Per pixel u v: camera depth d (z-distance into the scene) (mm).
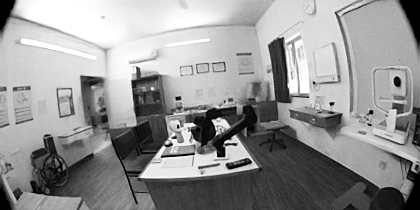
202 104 3491
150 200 1287
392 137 233
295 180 1301
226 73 3434
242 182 694
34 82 943
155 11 2173
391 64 336
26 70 701
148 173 700
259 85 3271
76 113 2116
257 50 3365
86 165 1998
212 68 3410
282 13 1936
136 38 3182
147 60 3335
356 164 834
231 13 2632
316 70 1456
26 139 700
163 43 3287
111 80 3252
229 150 930
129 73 3241
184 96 3487
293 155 1886
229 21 3035
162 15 2384
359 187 605
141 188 1511
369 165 627
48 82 1308
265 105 2526
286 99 2322
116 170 1950
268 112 2532
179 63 3373
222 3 2214
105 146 3228
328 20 1009
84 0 1062
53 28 1122
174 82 3434
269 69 3050
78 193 1116
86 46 2352
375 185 443
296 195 1060
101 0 1288
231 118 3590
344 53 946
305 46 1637
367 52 631
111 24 2114
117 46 3240
